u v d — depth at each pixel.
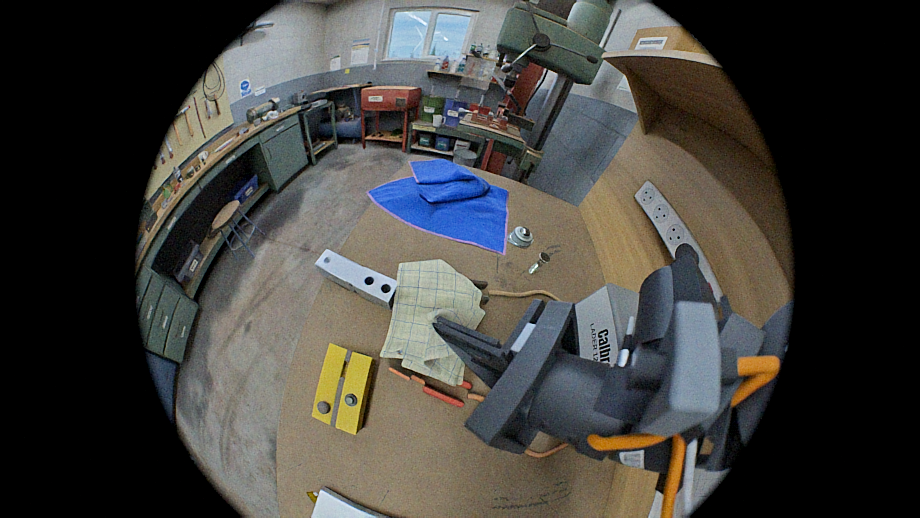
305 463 0.099
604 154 0.436
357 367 0.179
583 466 0.162
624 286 0.325
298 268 1.079
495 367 0.133
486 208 0.405
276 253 1.072
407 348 0.220
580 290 0.354
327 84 1.417
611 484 0.131
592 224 0.474
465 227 0.364
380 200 0.353
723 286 0.096
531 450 0.180
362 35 0.851
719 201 0.095
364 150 2.116
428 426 0.181
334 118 1.766
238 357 0.588
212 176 0.415
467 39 1.099
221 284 0.733
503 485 0.145
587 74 0.331
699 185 0.131
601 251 0.423
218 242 0.731
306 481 0.082
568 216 0.500
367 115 2.043
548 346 0.094
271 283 0.948
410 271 0.254
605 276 0.394
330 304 0.230
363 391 0.167
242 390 0.492
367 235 0.306
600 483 0.137
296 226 1.249
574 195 0.615
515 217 0.423
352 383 0.167
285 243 1.140
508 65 0.353
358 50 1.056
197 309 0.466
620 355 0.089
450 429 0.185
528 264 0.354
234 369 0.528
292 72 0.741
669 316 0.062
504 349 0.112
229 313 0.685
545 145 0.947
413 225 0.337
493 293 0.288
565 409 0.071
